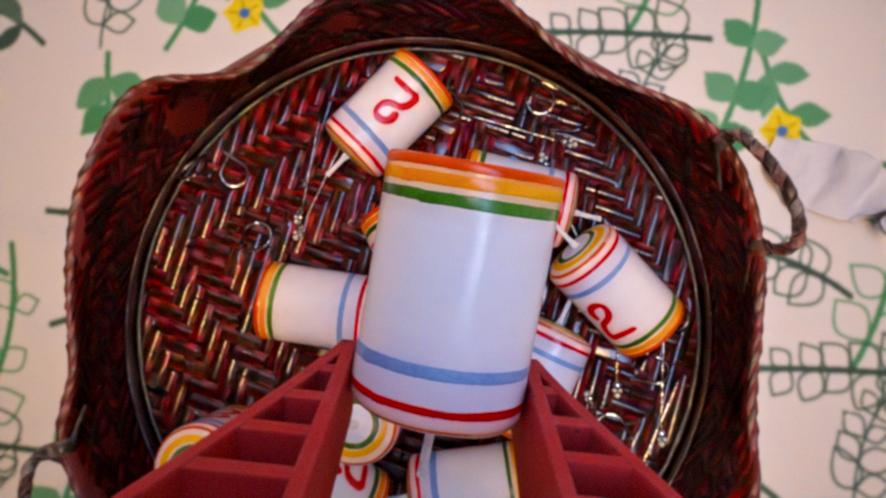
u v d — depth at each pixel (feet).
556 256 1.205
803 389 1.182
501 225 0.440
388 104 1.104
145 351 1.219
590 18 1.255
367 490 1.064
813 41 1.234
